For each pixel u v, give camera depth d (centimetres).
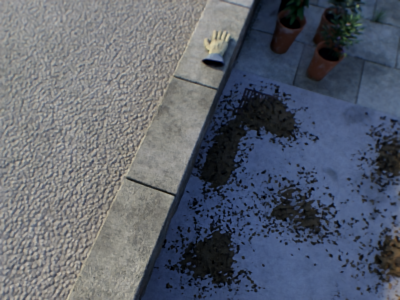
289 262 138.2
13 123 163.2
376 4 197.1
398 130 163.5
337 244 140.7
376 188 151.5
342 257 139.3
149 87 172.5
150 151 100.4
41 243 140.7
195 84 110.2
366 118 166.0
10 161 155.2
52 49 181.5
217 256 138.5
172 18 191.4
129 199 94.4
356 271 137.2
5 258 138.1
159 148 100.8
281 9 184.5
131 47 182.7
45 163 155.1
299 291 133.9
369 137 161.8
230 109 166.0
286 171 154.2
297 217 145.8
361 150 159.0
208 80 110.9
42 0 195.7
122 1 196.2
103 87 172.2
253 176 153.0
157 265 137.0
